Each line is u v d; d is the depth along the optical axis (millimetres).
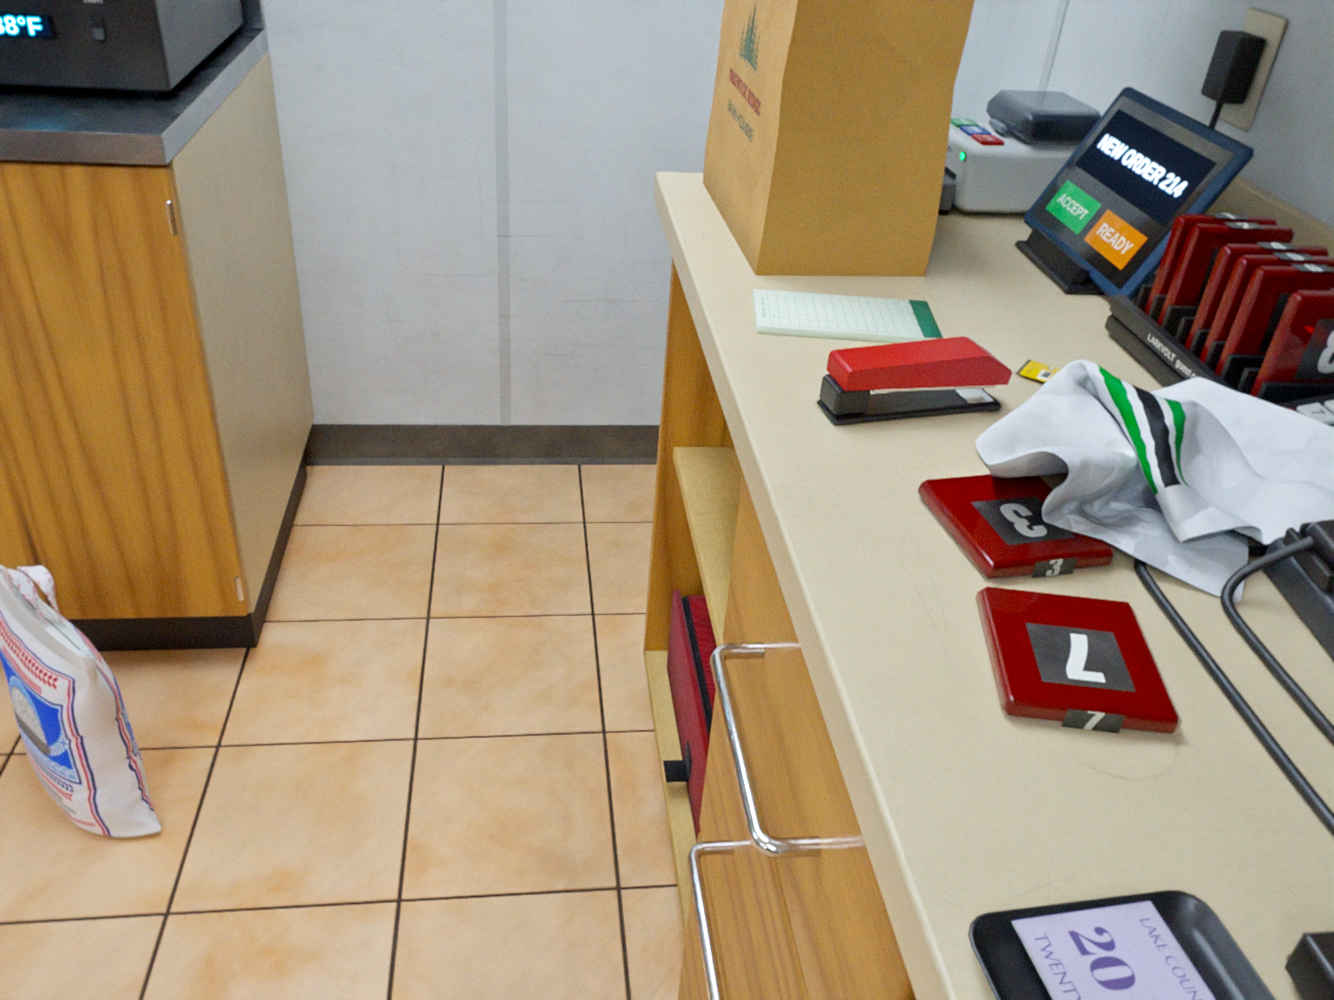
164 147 1374
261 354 1884
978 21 1892
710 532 1403
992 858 508
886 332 986
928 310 1034
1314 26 1098
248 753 1717
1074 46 1568
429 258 2210
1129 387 745
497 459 2477
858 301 1043
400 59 2000
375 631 1978
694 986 1154
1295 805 549
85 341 1505
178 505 1663
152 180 1399
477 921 1494
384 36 1976
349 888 1525
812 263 1106
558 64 2036
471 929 1483
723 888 985
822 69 1010
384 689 1856
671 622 1680
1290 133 1133
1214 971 464
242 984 1395
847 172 1068
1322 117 1088
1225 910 492
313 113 2033
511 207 2172
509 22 1987
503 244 2209
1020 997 447
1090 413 758
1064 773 556
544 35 2006
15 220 1407
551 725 1812
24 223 1410
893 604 664
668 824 1513
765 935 816
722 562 1351
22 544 1669
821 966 665
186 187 1464
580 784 1709
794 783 727
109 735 1479
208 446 1614
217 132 1618
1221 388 853
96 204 1408
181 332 1514
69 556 1690
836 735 602
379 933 1469
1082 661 607
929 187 1079
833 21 991
